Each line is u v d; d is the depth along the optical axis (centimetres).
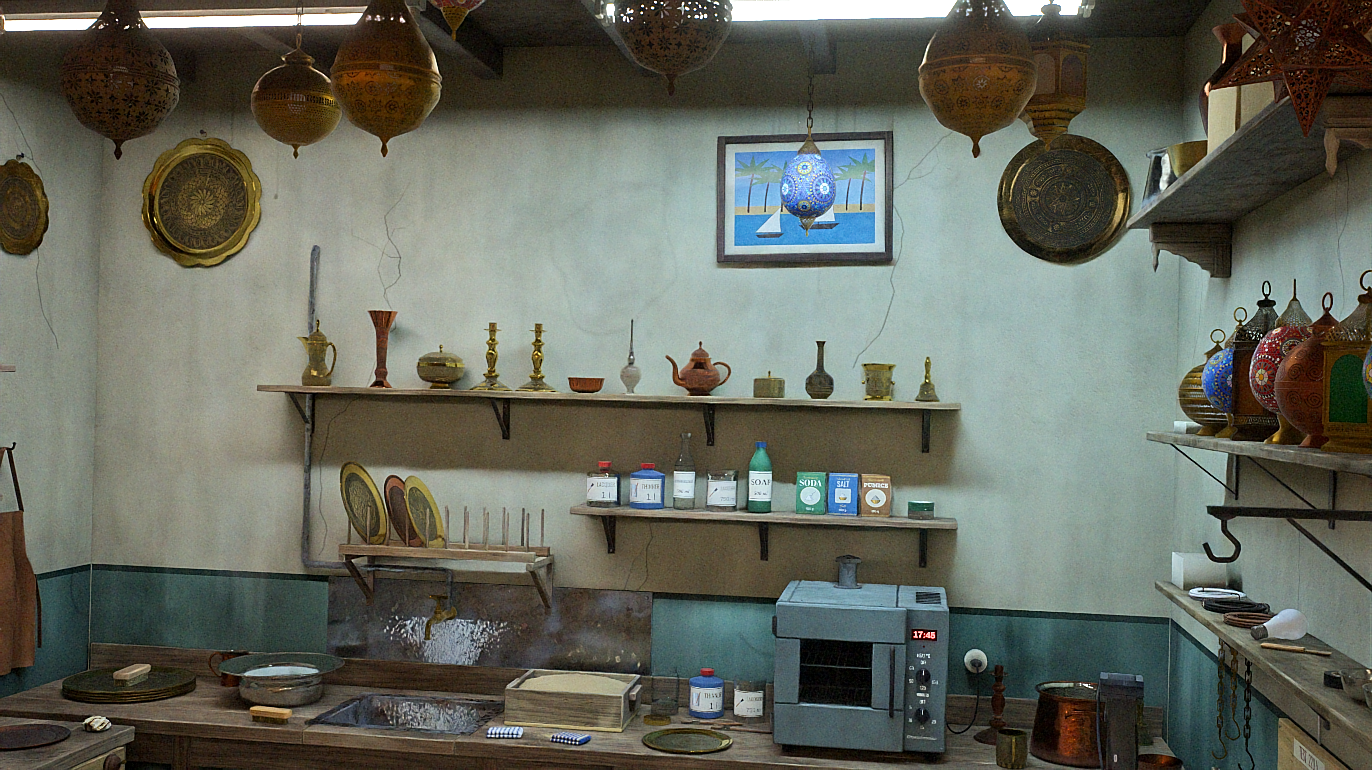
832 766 363.8
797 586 407.8
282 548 453.1
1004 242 416.3
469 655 441.2
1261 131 228.0
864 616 368.9
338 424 450.4
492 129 442.9
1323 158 250.8
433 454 445.0
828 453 424.2
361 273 449.7
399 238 447.7
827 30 380.3
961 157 418.6
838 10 327.2
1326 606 256.8
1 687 419.6
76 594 456.3
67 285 447.3
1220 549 344.7
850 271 423.7
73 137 448.5
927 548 419.0
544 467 438.9
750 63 429.5
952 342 418.4
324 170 452.2
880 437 421.7
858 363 423.0
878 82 423.0
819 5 326.4
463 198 444.3
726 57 430.8
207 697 424.8
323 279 451.8
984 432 416.6
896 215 421.6
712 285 430.7
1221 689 339.6
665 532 432.2
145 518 461.2
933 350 419.3
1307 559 269.7
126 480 462.5
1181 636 390.3
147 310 461.9
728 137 428.8
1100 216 411.1
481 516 442.1
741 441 428.6
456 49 404.5
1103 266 411.5
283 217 454.3
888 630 367.9
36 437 433.4
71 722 389.4
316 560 451.1
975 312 417.4
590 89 437.8
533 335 440.0
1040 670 413.1
